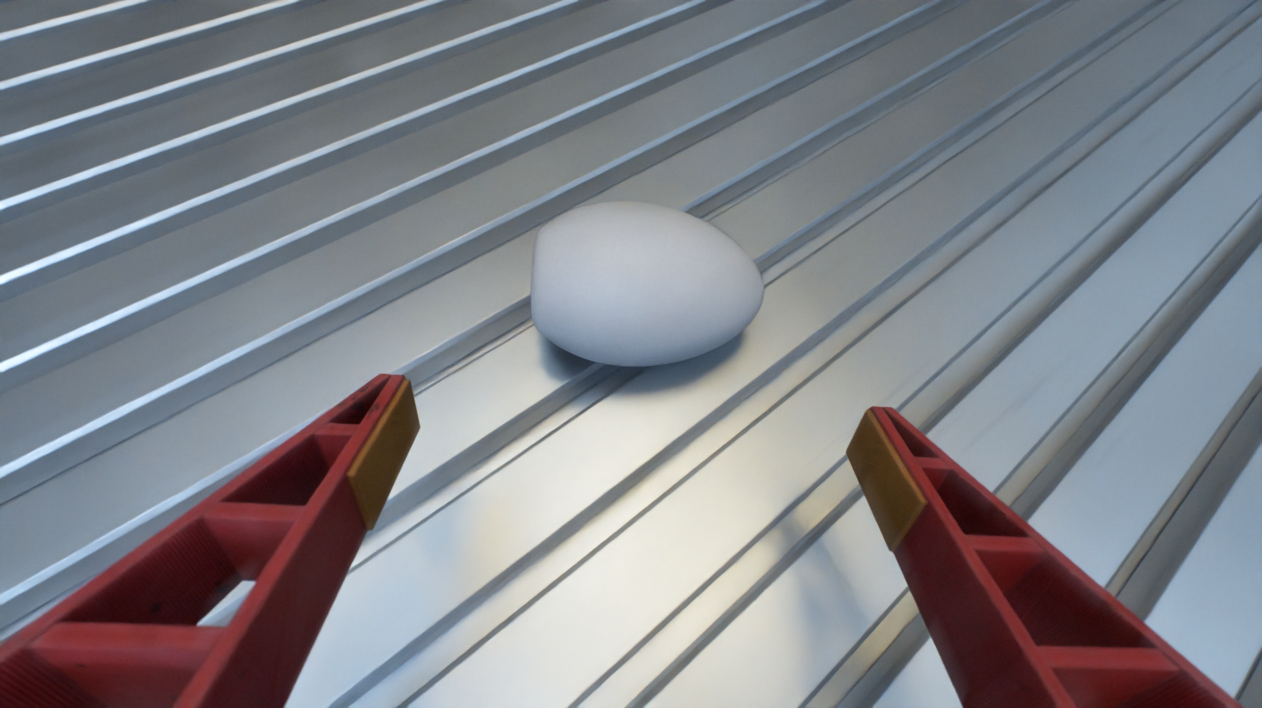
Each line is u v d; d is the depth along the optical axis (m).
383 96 0.201
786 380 0.167
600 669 0.117
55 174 0.173
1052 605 0.072
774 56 0.229
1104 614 0.066
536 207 0.182
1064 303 0.174
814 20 0.244
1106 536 0.138
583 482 0.136
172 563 0.060
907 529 0.082
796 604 0.125
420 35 0.220
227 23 0.219
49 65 0.197
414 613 0.119
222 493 0.065
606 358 0.130
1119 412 0.156
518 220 0.181
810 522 0.146
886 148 0.205
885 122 0.212
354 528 0.074
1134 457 0.149
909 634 0.129
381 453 0.079
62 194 0.174
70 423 0.135
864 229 0.184
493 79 0.210
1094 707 0.066
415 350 0.151
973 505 0.081
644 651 0.129
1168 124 0.224
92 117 0.189
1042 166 0.216
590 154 0.193
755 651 0.120
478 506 0.131
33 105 0.187
